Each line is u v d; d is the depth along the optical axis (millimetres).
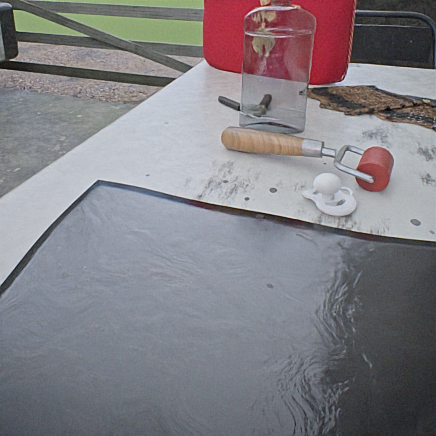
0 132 2491
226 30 854
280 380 238
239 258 336
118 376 240
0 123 2624
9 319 278
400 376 240
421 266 328
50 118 2710
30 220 385
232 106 669
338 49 761
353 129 593
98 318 280
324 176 396
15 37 3007
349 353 255
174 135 569
